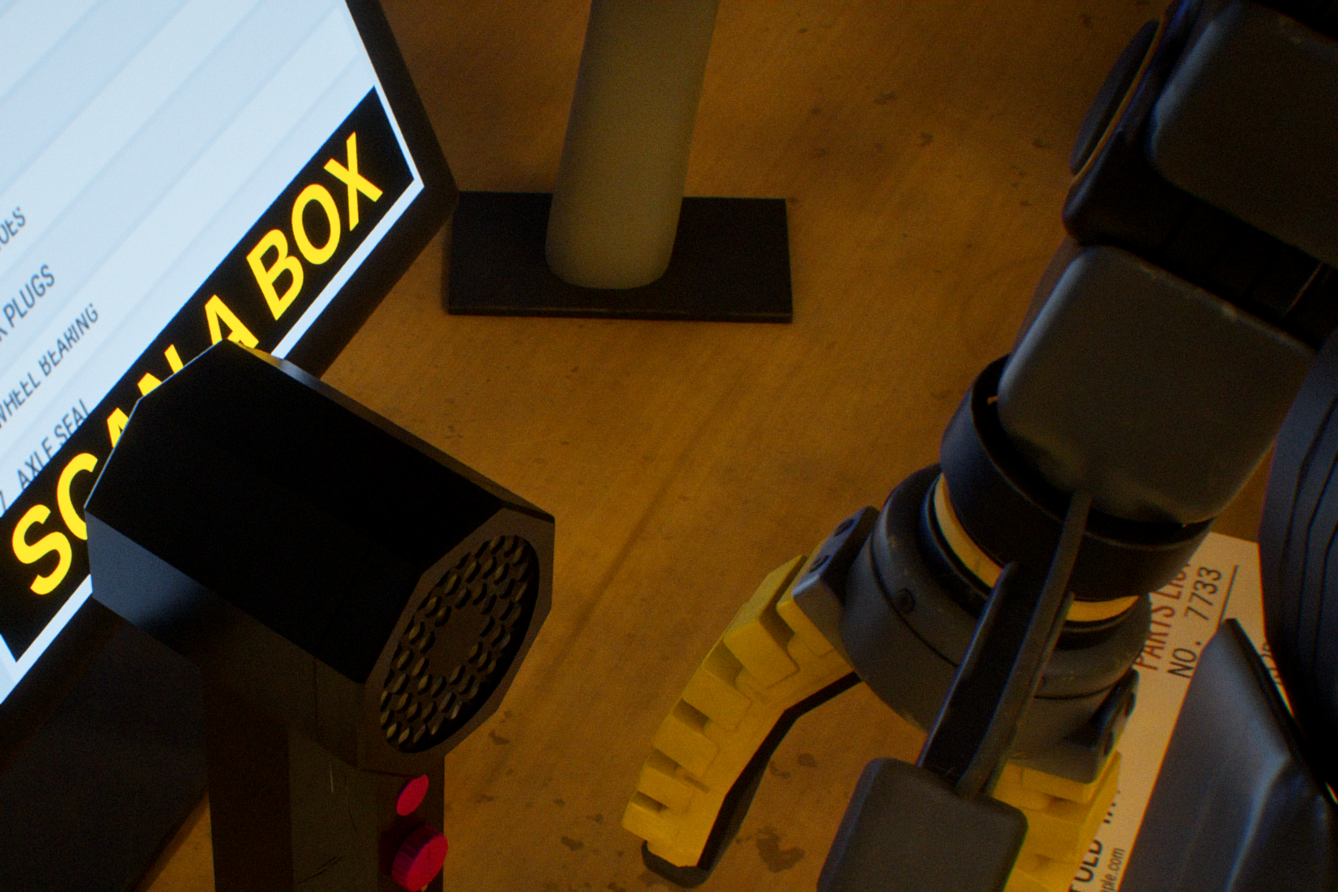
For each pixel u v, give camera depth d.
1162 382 0.500
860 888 0.471
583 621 0.886
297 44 0.786
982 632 0.505
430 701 0.646
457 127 1.041
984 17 1.081
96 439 0.727
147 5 0.740
